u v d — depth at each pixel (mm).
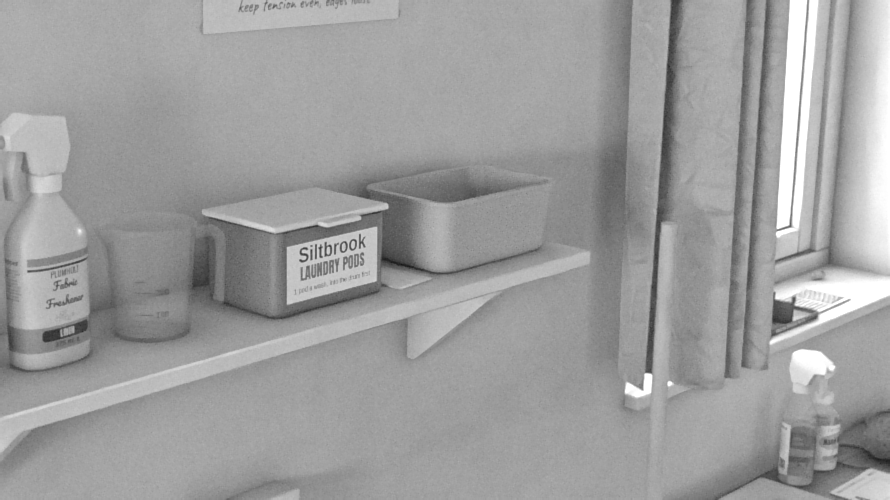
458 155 2018
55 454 1629
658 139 2172
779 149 2259
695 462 2607
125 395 1425
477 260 1829
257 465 1851
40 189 1424
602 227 2285
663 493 2549
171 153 1670
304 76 1793
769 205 2278
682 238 2228
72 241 1445
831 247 3193
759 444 2760
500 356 2160
